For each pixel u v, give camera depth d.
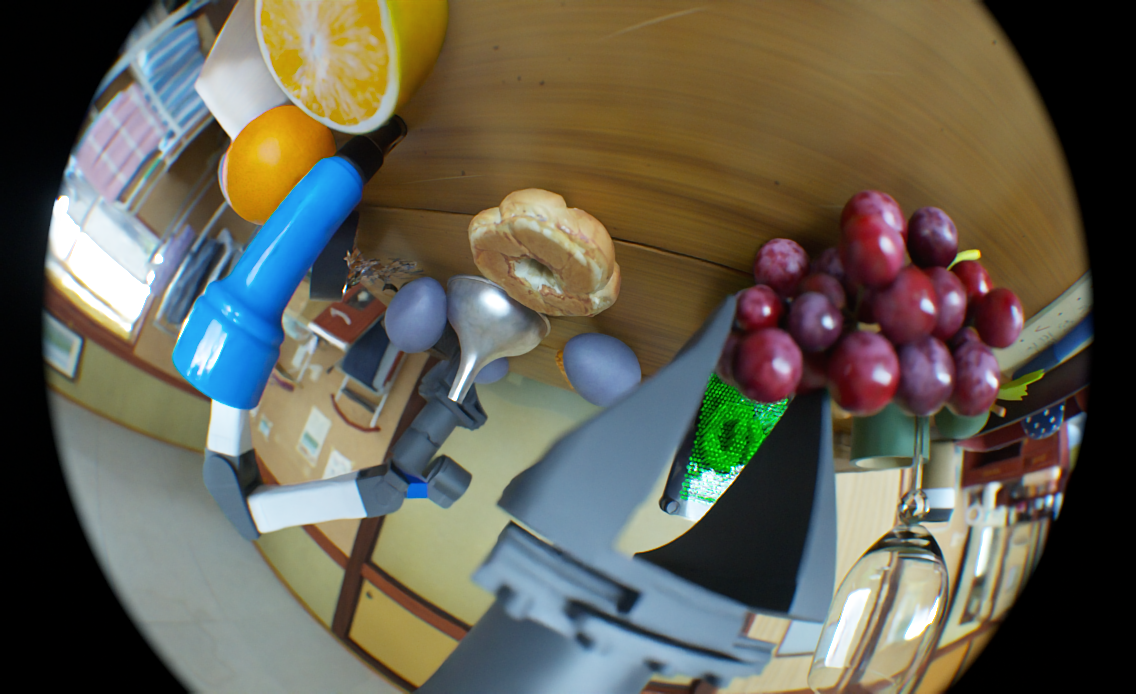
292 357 1.605
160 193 0.685
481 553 1.052
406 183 0.169
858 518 0.847
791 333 0.071
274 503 0.244
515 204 0.128
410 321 0.241
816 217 0.094
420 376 1.428
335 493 0.298
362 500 0.312
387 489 0.326
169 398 0.984
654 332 0.234
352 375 1.254
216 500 0.180
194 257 1.053
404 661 0.764
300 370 1.548
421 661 0.774
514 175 0.140
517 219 0.129
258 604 0.601
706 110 0.081
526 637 0.051
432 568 1.021
